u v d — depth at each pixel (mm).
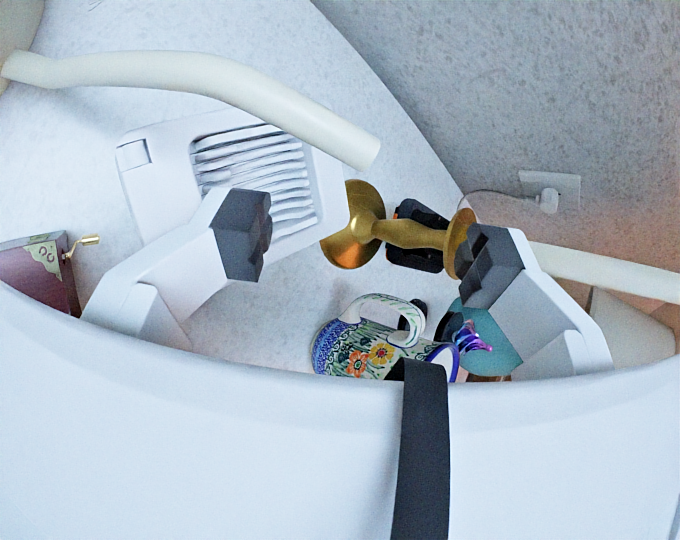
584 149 254
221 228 57
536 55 183
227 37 159
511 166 355
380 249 320
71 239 119
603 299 312
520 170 350
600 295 320
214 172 149
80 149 113
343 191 197
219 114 127
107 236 135
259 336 226
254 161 167
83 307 128
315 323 269
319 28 209
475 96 267
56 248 88
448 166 429
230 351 209
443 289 459
